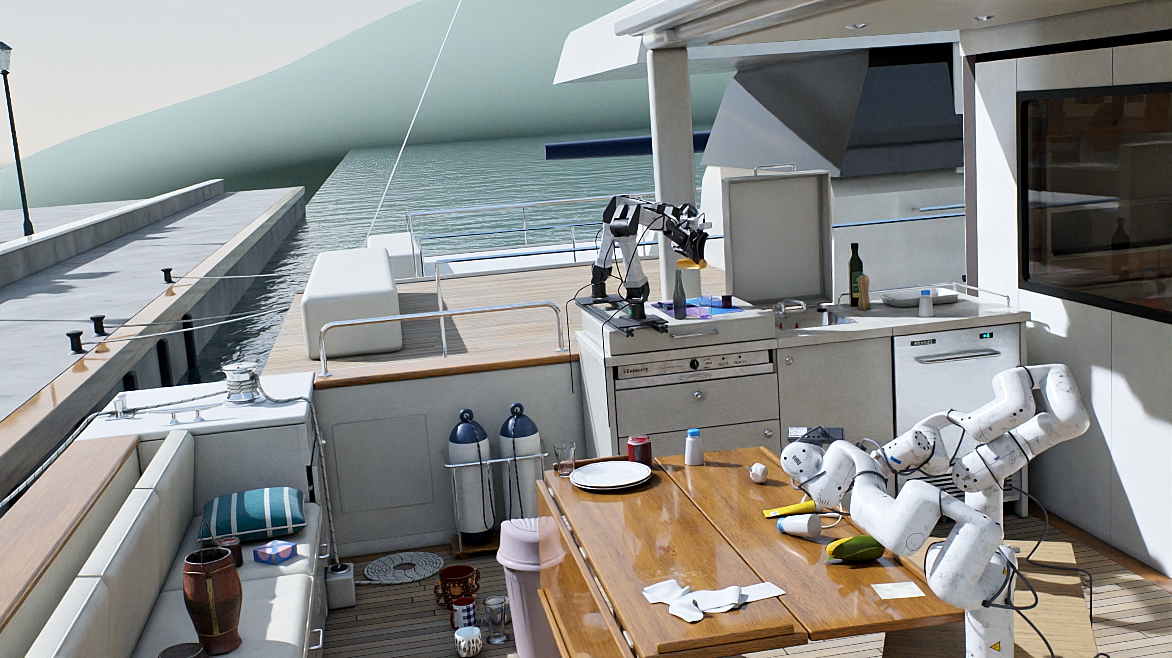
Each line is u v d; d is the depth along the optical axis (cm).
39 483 381.1
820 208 542.0
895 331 484.3
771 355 482.3
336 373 522.1
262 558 388.9
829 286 542.4
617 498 349.0
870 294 776.1
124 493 412.5
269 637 330.6
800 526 304.5
